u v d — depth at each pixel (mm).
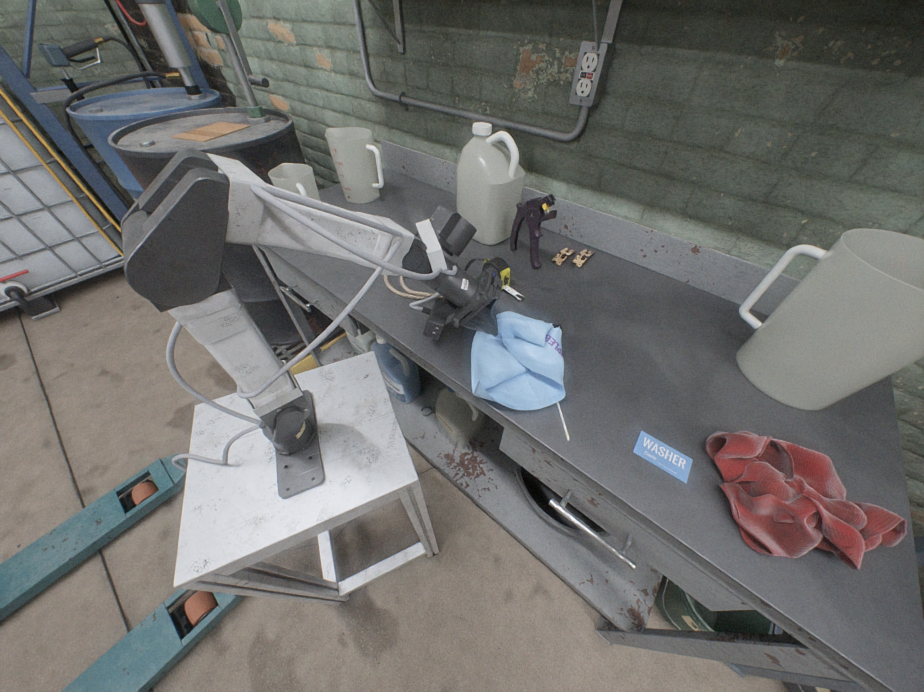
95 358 1670
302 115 1482
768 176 609
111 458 1314
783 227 637
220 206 259
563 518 986
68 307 1933
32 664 896
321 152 1564
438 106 967
